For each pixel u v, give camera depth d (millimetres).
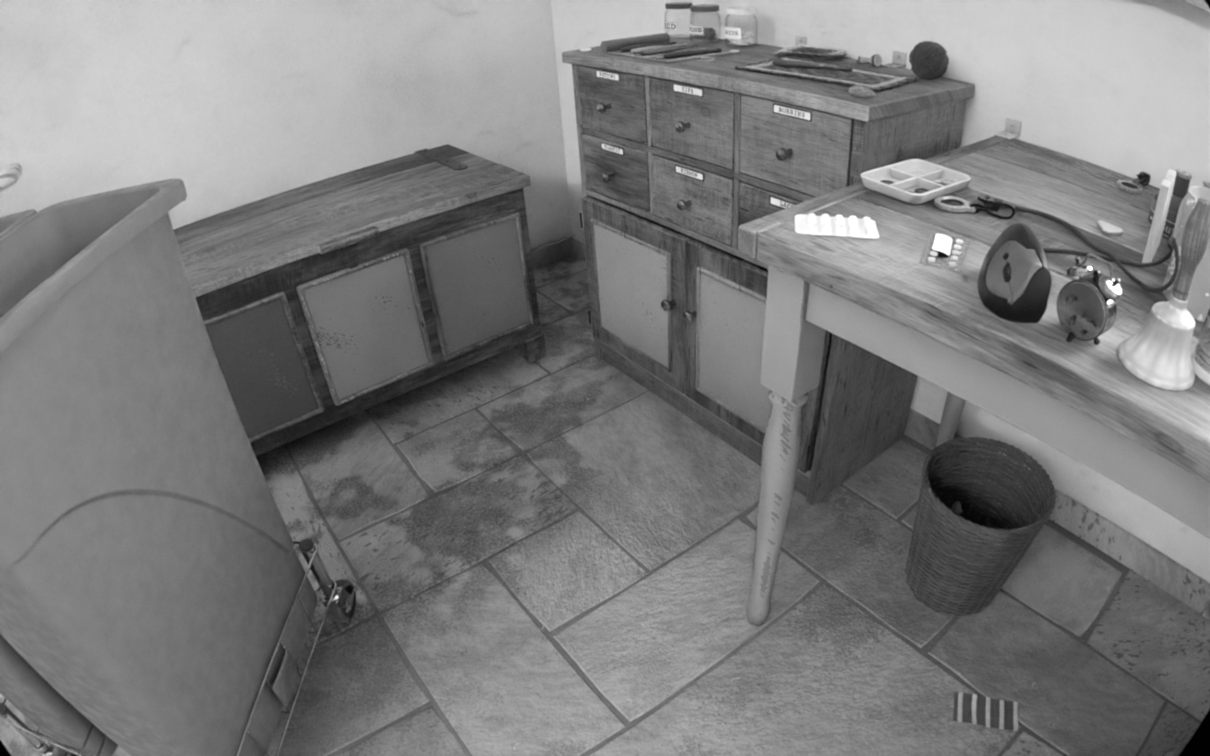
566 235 2499
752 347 1352
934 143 1110
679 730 1025
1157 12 761
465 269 1689
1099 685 950
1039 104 1025
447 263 1652
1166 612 1034
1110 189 862
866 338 735
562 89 2196
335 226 1488
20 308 490
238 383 1454
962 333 587
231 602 853
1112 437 522
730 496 1464
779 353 850
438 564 1356
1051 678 990
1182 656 937
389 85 1878
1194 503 460
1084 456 554
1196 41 722
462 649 1182
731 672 1108
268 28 1601
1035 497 1080
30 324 504
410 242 1575
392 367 1684
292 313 1473
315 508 1507
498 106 2114
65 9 1241
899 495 1418
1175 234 620
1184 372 462
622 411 1740
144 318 700
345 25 1721
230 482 875
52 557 534
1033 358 532
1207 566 985
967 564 1046
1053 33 941
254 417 1512
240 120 1670
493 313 1797
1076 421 551
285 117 1742
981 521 1130
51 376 545
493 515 1465
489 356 1858
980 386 632
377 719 1061
